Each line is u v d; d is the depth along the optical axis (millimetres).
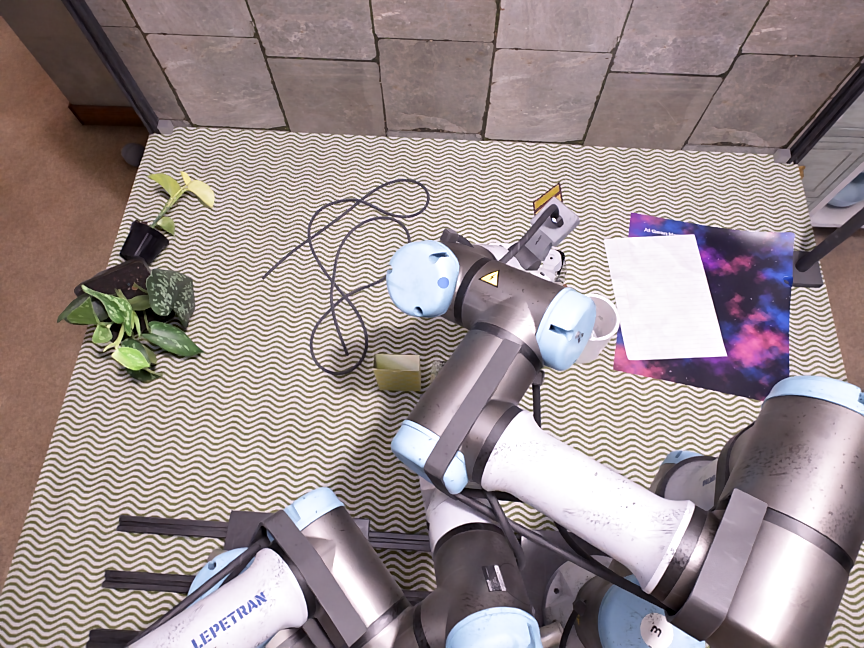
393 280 467
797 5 726
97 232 1777
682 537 328
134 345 788
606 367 831
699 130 938
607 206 940
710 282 884
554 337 411
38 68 2045
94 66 1719
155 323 789
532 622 373
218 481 770
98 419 803
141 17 803
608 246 910
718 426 797
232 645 375
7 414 1553
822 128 898
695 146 973
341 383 823
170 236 919
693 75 837
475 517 438
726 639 307
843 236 785
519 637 354
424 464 377
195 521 730
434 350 842
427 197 942
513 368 408
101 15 804
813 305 869
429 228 924
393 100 918
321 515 441
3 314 1669
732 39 778
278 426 799
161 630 368
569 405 809
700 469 493
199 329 856
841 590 311
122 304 761
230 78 896
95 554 734
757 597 302
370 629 408
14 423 1543
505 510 754
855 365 1602
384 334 852
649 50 802
